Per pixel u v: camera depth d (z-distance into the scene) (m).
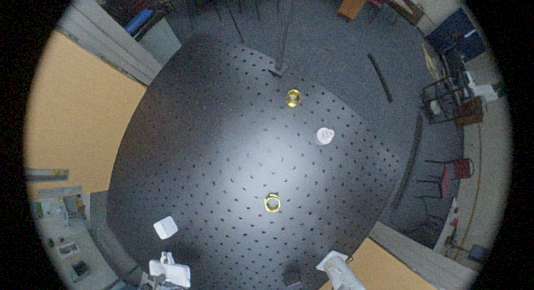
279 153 0.432
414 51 1.464
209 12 1.452
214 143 0.434
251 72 0.456
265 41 1.364
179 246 0.398
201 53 0.468
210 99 0.447
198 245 0.401
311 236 0.407
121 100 0.417
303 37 1.376
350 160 0.430
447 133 1.290
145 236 0.396
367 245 0.737
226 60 0.462
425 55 1.420
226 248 0.402
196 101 0.448
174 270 0.260
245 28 1.391
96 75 0.202
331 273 0.312
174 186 0.421
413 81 1.363
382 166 0.427
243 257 0.399
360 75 1.334
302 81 0.454
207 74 0.457
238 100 0.447
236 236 0.407
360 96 1.307
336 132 0.438
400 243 0.496
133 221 0.401
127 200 0.410
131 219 0.401
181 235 0.403
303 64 1.333
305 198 0.419
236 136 0.436
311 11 1.447
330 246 0.402
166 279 0.227
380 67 1.358
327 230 0.408
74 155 0.217
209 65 0.461
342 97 1.302
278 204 0.403
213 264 0.393
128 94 0.439
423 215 1.156
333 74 1.326
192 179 0.424
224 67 0.459
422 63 1.438
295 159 0.430
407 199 1.194
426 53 1.485
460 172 0.546
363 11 1.519
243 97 0.447
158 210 0.411
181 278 0.245
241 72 0.457
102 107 0.320
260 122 0.440
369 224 0.407
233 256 0.399
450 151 1.254
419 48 1.502
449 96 1.400
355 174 0.426
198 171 0.426
